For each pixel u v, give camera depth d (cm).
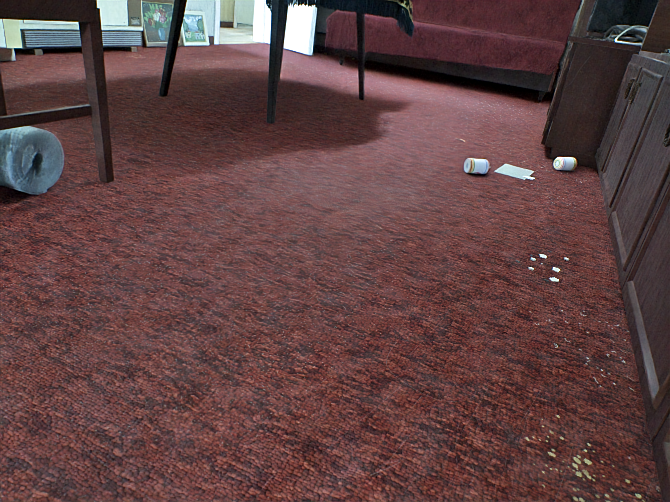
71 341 73.8
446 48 394.0
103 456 57.2
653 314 77.3
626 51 197.4
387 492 57.9
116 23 329.7
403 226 130.2
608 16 221.8
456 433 67.5
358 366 77.3
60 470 54.9
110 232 105.9
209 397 67.5
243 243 109.5
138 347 74.6
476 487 60.1
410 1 278.4
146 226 110.6
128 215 114.4
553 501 59.8
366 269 106.2
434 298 99.1
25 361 68.9
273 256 105.9
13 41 253.9
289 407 67.7
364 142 204.8
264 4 523.5
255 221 120.7
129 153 153.5
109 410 63.2
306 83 325.0
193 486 55.3
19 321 76.3
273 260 104.3
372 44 415.3
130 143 162.5
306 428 64.8
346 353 79.8
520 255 123.4
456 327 90.8
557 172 202.6
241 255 104.4
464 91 395.4
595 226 150.0
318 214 129.8
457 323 92.0
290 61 421.1
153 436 60.5
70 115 116.6
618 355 89.6
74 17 108.5
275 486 56.6
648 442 70.8
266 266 101.7
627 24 220.6
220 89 266.9
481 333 90.1
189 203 125.2
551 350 88.2
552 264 121.1
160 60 330.5
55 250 96.4
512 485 61.1
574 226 147.5
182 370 71.4
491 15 431.0
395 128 237.1
